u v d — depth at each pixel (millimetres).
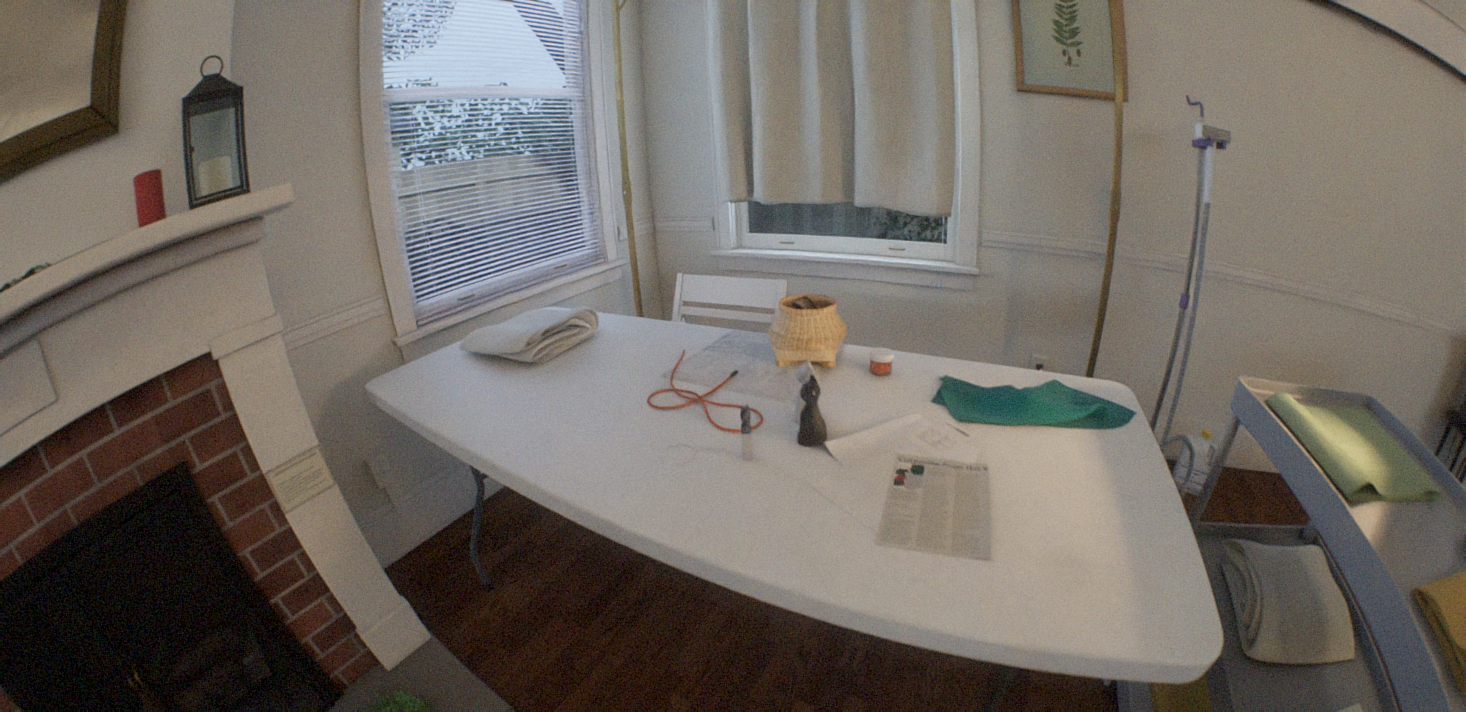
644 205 2468
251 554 635
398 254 1330
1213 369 1453
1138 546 468
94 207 276
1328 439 359
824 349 1034
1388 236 760
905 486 659
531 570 1410
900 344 2148
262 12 685
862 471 703
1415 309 709
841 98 1561
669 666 1094
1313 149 921
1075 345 1759
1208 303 1399
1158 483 569
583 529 1617
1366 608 159
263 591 647
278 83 822
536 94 1776
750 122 1745
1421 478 201
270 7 701
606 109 2071
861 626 475
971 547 531
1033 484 627
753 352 1172
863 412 874
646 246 2536
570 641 1154
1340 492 293
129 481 375
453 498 1616
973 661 1020
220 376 595
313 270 1074
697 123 2227
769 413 891
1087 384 900
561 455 777
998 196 1726
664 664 1100
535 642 1138
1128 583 420
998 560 504
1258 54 935
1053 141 1541
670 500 664
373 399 1044
